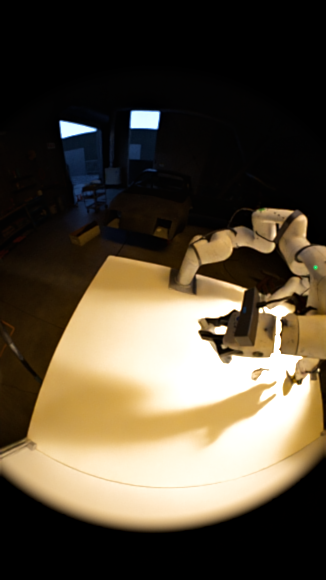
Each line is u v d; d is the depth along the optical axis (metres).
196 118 2.748
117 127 3.370
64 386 0.381
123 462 0.250
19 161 1.372
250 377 0.478
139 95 1.945
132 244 2.505
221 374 0.486
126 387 0.426
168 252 2.484
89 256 2.153
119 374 0.451
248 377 0.478
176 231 1.763
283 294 0.624
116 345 0.518
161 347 0.539
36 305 1.450
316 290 0.115
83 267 1.975
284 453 0.207
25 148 1.271
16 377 0.881
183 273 0.682
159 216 1.699
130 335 0.553
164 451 0.291
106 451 0.268
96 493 0.123
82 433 0.292
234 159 3.839
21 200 2.066
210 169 4.650
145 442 0.308
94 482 0.165
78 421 0.316
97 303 0.624
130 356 0.500
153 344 0.542
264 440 0.282
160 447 0.300
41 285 1.654
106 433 0.311
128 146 4.256
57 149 2.160
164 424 0.356
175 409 0.393
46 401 0.327
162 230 1.880
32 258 1.986
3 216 1.486
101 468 0.220
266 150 2.348
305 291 0.482
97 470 0.212
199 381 0.465
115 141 4.019
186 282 0.726
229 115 2.118
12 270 1.744
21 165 1.494
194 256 0.492
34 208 2.561
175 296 0.712
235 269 2.517
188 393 0.433
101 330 0.546
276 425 0.317
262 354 0.170
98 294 0.656
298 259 0.172
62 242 2.359
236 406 0.399
